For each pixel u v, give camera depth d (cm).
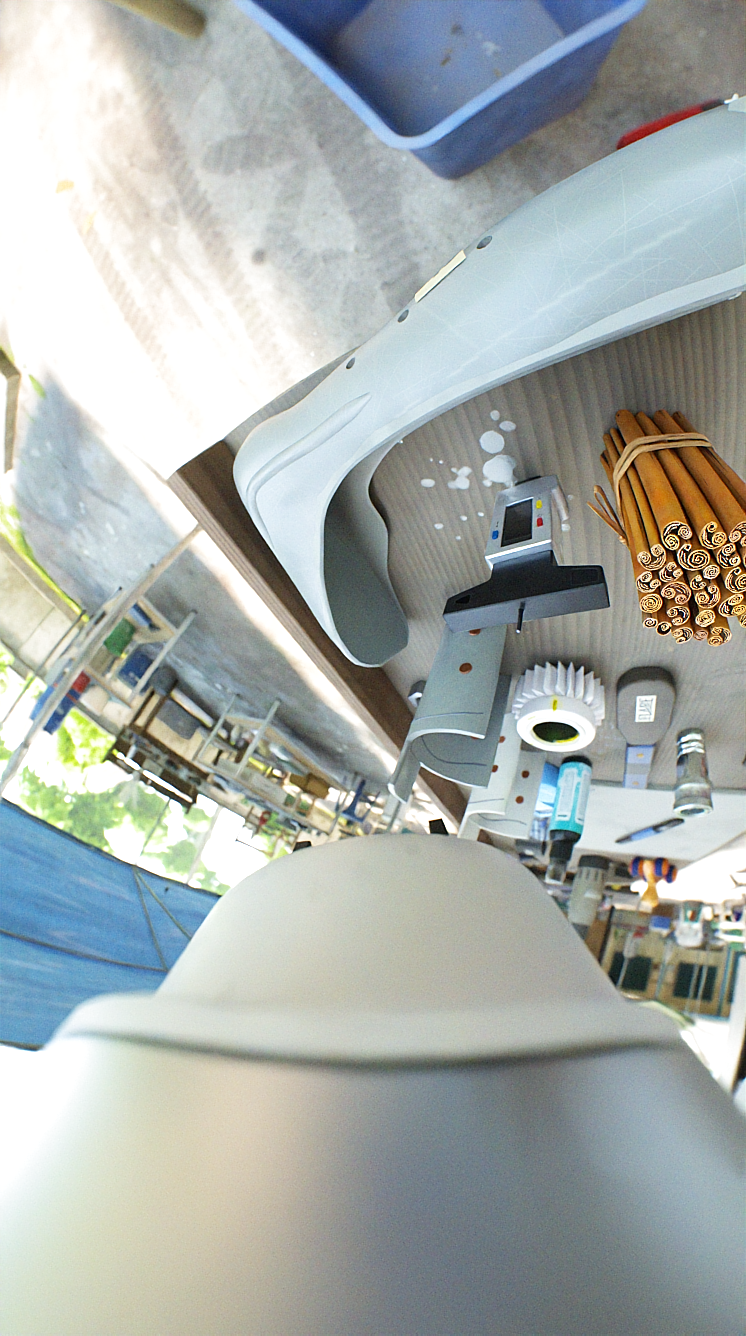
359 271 48.8
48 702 95.9
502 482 16.2
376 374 10.0
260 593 26.1
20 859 229.2
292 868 5.5
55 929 200.8
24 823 280.6
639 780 27.5
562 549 11.6
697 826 31.4
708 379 6.5
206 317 67.2
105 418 111.5
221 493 21.4
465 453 15.9
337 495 21.2
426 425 15.5
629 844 46.4
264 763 601.4
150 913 336.6
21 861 228.5
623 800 35.1
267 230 43.1
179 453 118.1
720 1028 229.4
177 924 300.2
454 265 6.0
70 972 146.6
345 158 25.8
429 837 6.0
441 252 39.8
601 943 151.5
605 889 86.3
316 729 316.7
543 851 62.4
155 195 34.1
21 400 111.7
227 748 472.5
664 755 26.0
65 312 67.4
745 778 21.2
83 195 30.5
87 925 238.4
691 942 343.6
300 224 40.9
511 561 11.7
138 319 69.7
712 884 252.3
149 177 29.3
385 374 9.8
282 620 27.9
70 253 47.0
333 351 69.1
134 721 402.6
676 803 19.6
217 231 44.0
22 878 213.4
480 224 31.9
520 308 5.5
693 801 18.0
